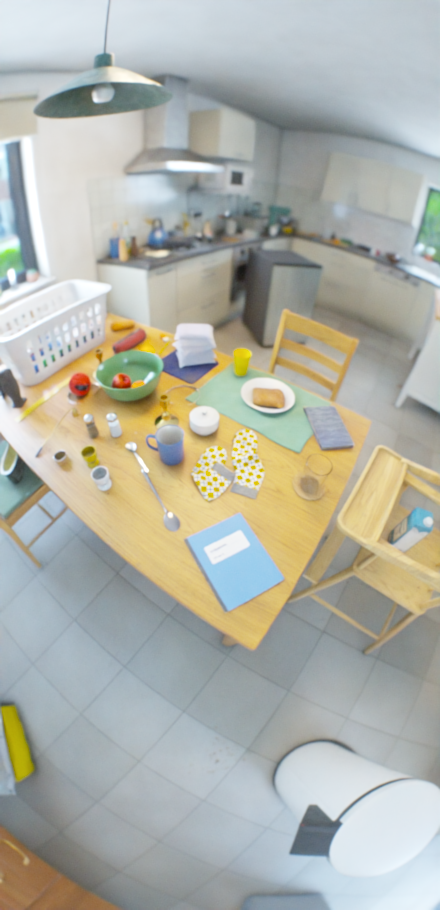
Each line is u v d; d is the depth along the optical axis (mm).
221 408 1039
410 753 703
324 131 2270
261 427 985
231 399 1074
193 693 993
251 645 557
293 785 559
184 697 978
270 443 949
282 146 2703
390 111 1103
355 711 911
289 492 830
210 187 2159
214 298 2614
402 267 2717
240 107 1806
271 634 1187
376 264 2828
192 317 2494
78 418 984
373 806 277
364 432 1009
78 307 1073
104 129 1222
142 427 968
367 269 2935
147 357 1098
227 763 772
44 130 931
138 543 706
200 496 808
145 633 1160
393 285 2868
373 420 2183
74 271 1857
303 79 965
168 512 752
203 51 680
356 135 2087
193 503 793
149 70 893
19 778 485
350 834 225
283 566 685
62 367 1189
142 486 818
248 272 2633
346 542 1507
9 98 567
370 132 1814
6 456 1087
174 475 850
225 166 1938
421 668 1008
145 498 794
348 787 393
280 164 2929
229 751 813
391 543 882
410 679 979
